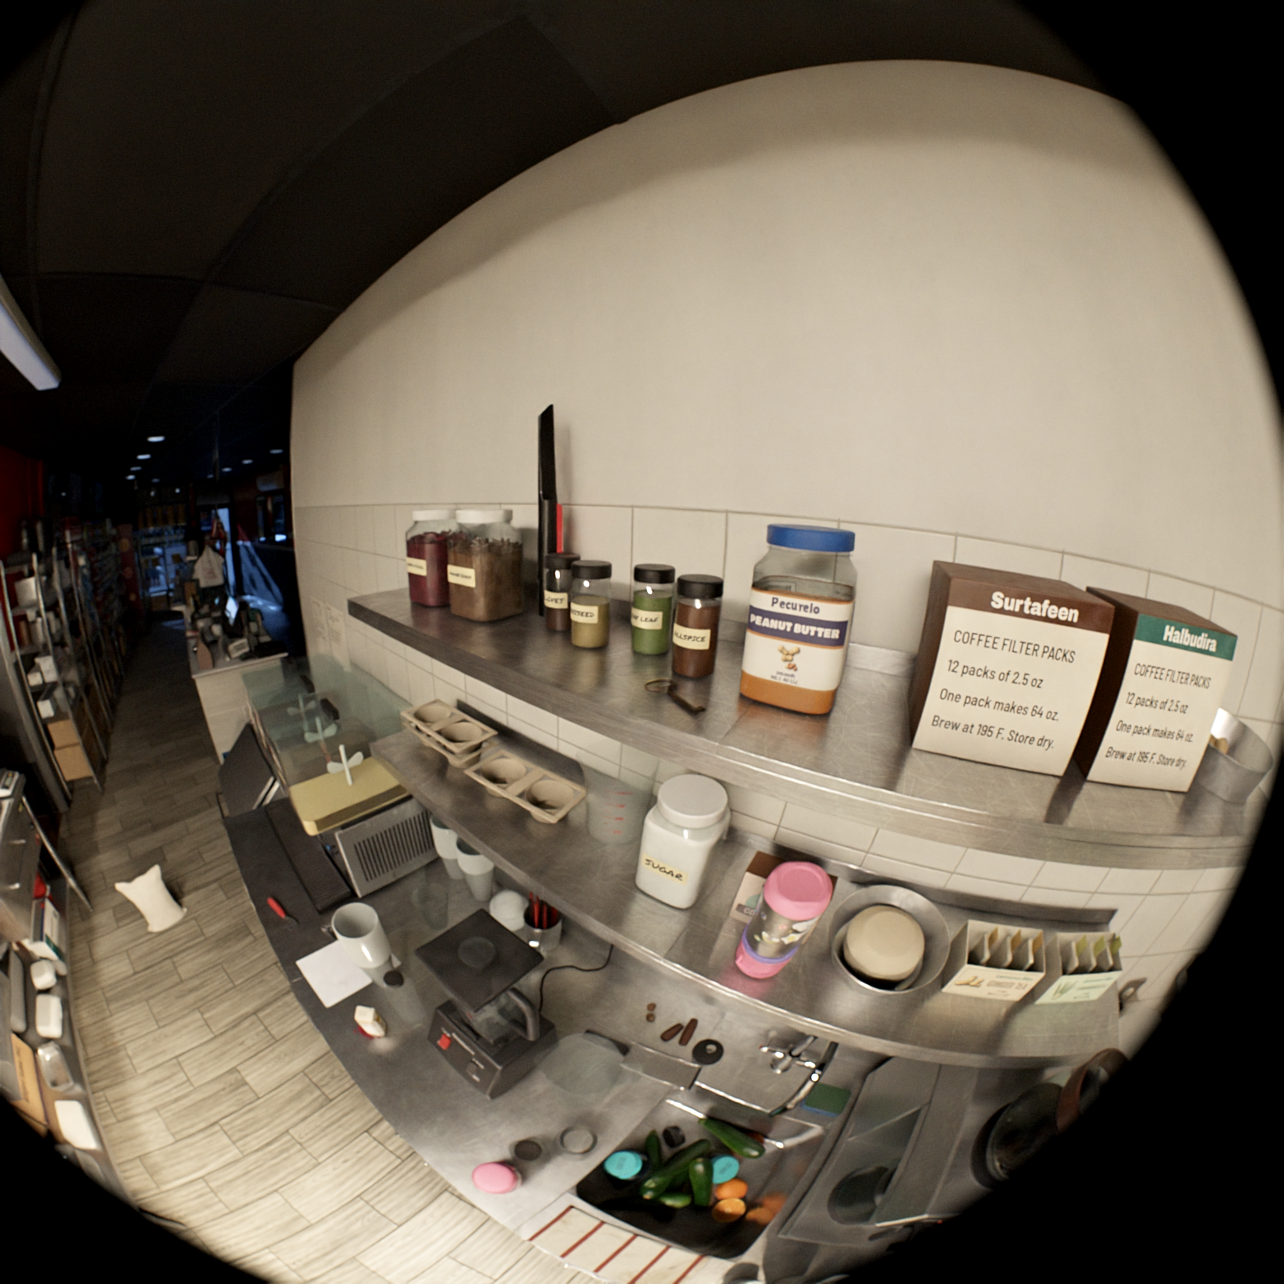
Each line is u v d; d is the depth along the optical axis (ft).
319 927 2.726
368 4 0.540
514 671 1.593
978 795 0.622
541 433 2.112
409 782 2.520
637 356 1.946
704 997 2.068
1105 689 0.471
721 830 1.530
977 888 0.995
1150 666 0.313
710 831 1.512
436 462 3.216
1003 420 0.913
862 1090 0.899
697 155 1.418
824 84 0.817
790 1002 0.948
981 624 0.735
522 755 2.874
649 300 1.831
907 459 1.228
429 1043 1.827
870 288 1.147
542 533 2.197
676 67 1.074
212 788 7.787
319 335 4.828
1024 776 0.604
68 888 2.791
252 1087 1.814
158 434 8.299
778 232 1.322
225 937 4.126
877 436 1.294
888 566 1.348
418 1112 1.229
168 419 7.197
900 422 1.217
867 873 1.415
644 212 1.711
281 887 3.070
